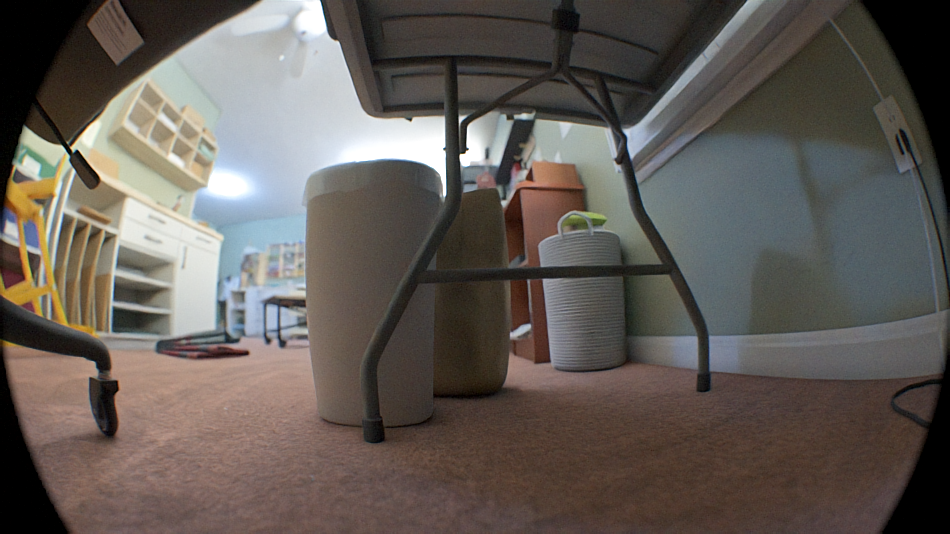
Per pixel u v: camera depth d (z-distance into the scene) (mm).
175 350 1015
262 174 3540
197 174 1742
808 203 281
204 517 113
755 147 387
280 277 4990
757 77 304
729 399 344
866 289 159
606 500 194
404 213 479
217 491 159
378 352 391
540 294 1164
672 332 735
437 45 481
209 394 483
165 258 1215
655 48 436
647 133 690
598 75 507
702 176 573
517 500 218
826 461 86
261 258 4870
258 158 3129
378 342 391
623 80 514
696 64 438
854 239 182
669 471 211
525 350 1311
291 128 2737
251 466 231
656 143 687
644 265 449
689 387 474
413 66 485
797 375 301
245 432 326
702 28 309
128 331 863
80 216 443
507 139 2086
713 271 573
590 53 483
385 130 3136
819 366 251
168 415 287
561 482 241
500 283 668
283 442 322
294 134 2860
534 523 179
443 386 645
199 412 352
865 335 152
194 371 709
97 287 674
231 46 1350
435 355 646
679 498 162
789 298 347
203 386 541
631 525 150
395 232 470
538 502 211
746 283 467
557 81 588
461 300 643
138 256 1046
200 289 1578
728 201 501
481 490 241
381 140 3326
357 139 3226
